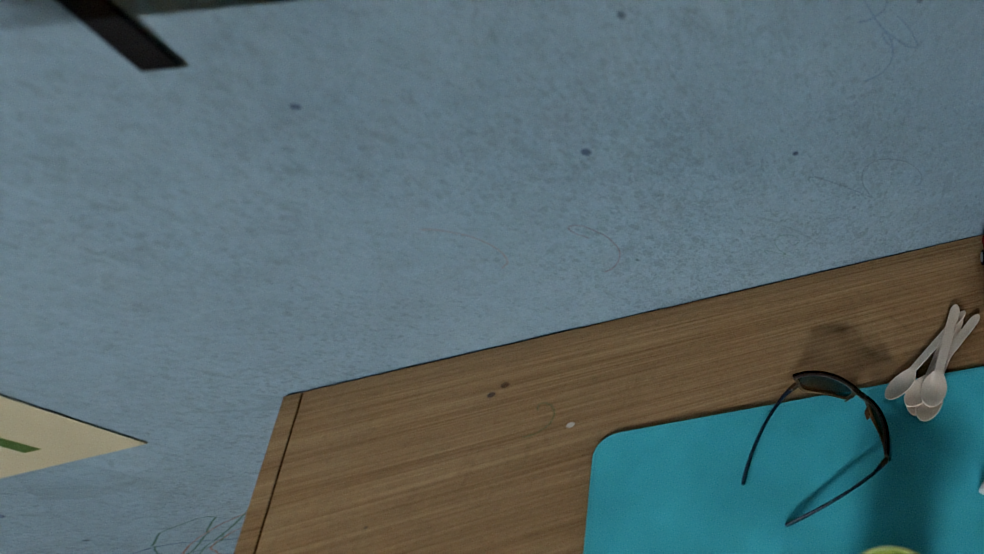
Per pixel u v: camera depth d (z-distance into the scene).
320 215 0.416
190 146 0.354
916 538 0.481
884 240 0.658
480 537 0.473
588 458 0.517
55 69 0.305
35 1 0.282
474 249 0.483
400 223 0.442
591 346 0.589
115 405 0.491
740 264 0.610
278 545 0.463
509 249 0.495
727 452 0.521
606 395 0.556
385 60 0.351
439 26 0.346
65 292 0.400
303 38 0.329
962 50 0.484
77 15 0.287
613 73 0.403
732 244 0.581
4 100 0.308
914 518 0.491
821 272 0.662
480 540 0.471
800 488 0.503
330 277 0.459
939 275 0.666
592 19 0.371
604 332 0.600
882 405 0.556
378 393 0.548
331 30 0.330
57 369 0.445
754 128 0.478
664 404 0.552
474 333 0.562
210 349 0.477
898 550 0.393
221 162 0.367
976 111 0.545
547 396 0.553
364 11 0.328
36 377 0.445
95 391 0.473
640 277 0.575
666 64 0.410
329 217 0.419
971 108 0.540
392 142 0.391
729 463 0.515
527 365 0.572
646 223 0.522
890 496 0.502
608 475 0.504
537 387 0.558
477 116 0.396
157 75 0.321
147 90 0.325
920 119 0.530
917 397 0.551
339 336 0.510
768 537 0.477
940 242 0.698
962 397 0.565
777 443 0.528
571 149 0.439
